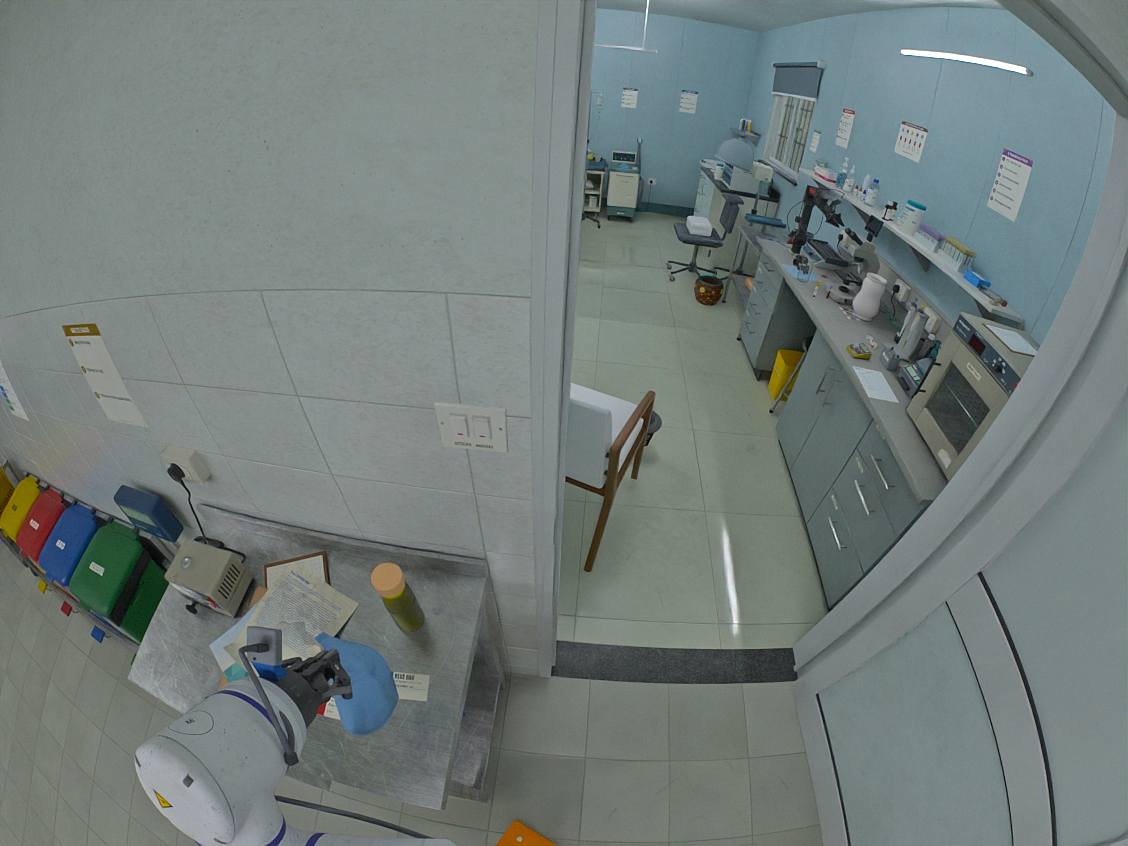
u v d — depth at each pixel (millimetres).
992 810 476
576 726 1412
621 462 1815
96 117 322
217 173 433
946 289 1759
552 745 1354
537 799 1204
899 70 1848
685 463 2427
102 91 295
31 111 231
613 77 4785
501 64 371
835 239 2899
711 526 2121
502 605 1128
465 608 922
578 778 1270
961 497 897
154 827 693
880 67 2035
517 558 956
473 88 388
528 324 572
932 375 1334
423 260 524
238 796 197
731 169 3901
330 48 347
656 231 5333
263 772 240
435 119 410
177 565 764
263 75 356
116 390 710
